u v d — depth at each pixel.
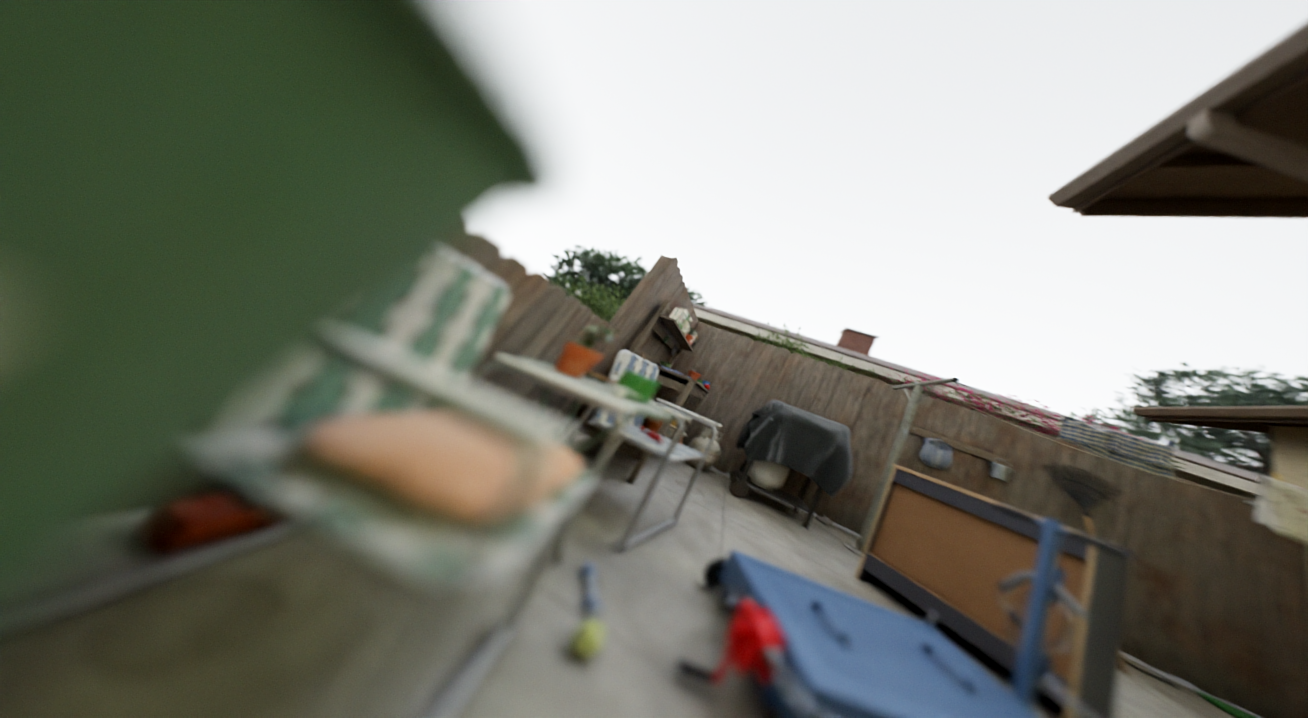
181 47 0.100
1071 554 1.384
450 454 0.477
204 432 0.158
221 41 0.105
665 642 0.836
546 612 0.784
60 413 0.115
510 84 0.162
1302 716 2.145
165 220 0.114
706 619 0.987
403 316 0.637
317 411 0.527
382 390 0.910
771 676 0.725
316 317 0.167
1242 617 2.372
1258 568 2.472
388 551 0.338
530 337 1.359
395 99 0.147
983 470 2.971
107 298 0.112
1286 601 2.379
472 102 0.173
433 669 0.572
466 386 0.390
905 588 1.659
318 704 0.471
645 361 1.913
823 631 0.887
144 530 0.602
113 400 0.124
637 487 1.902
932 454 2.984
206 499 0.663
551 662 0.667
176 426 0.146
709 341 3.895
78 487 0.131
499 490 0.441
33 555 0.132
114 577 0.524
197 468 0.368
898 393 3.360
